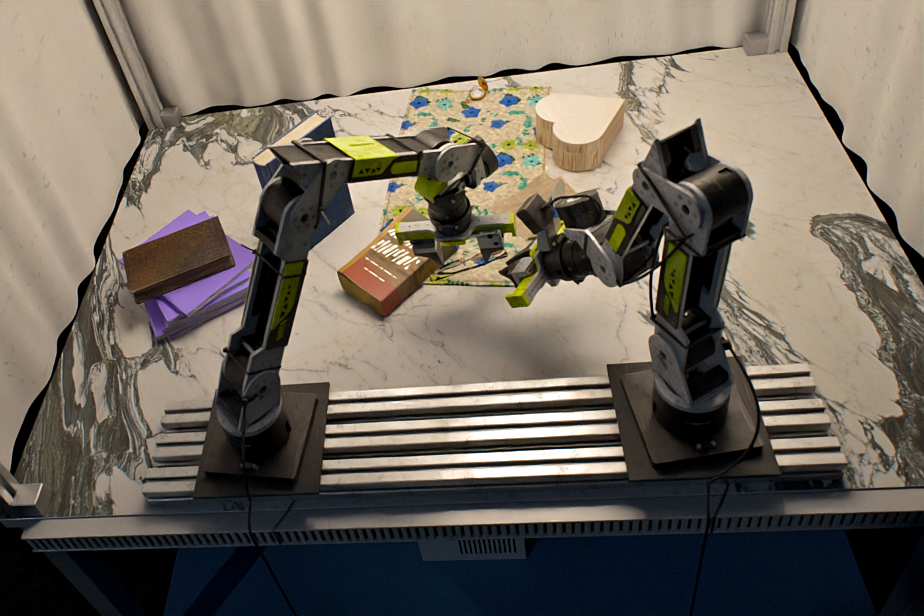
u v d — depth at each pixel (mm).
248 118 1965
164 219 1751
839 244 1366
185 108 2013
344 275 1465
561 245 1213
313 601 1769
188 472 1241
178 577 1866
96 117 1793
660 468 1098
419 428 1220
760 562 1654
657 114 1691
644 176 928
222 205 1748
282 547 1870
